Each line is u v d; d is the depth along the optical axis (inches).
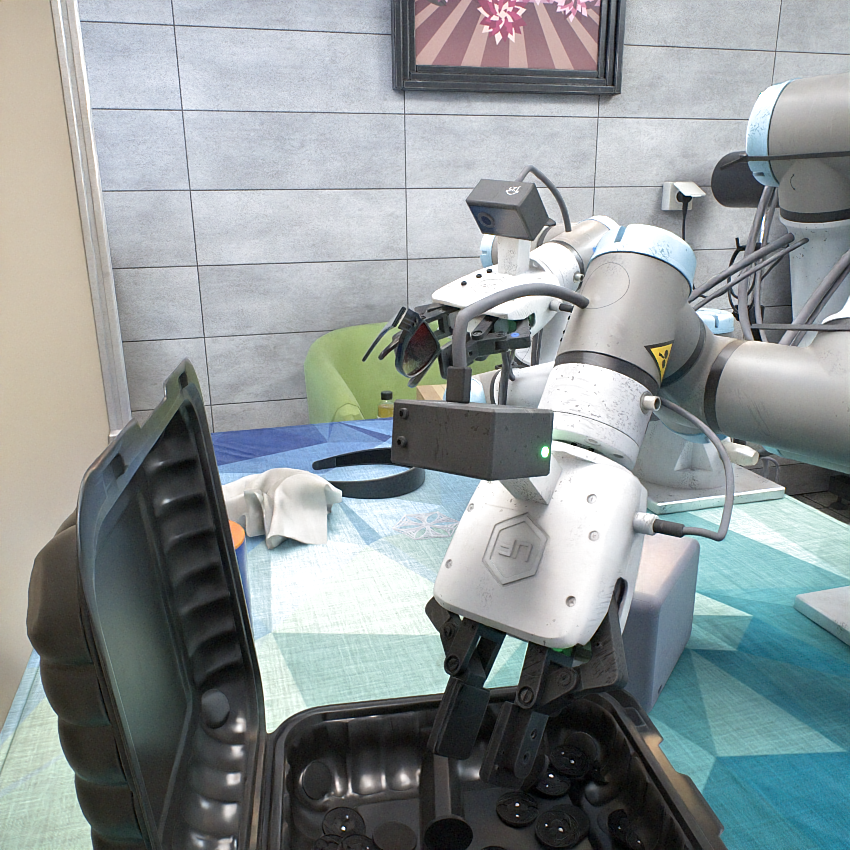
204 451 16.21
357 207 84.02
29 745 19.94
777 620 25.37
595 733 19.01
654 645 19.84
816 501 109.89
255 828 14.85
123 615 12.73
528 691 14.80
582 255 31.44
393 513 34.56
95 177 40.52
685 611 22.67
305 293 85.17
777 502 35.23
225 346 84.51
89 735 8.86
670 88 89.61
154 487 15.62
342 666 23.16
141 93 75.45
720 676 22.43
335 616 25.98
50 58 36.58
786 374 16.84
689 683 22.13
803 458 25.56
